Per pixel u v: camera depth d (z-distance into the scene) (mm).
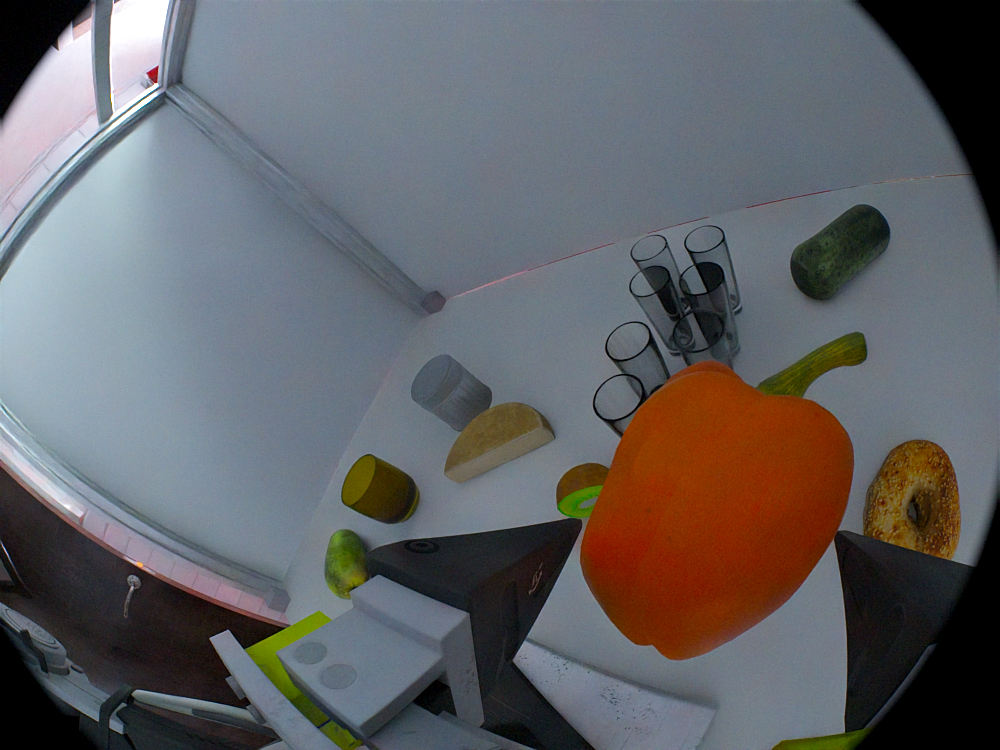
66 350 355
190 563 450
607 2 217
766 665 124
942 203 117
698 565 58
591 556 82
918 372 131
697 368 101
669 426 75
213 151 537
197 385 535
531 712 184
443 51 333
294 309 671
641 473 77
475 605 54
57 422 334
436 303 809
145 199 450
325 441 697
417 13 288
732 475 59
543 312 534
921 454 97
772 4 126
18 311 271
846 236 187
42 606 363
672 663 170
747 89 229
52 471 299
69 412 354
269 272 637
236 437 577
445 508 426
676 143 334
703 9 176
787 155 263
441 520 418
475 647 54
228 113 499
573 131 383
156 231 475
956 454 81
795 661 111
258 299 621
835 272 198
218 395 561
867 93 130
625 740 137
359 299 770
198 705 85
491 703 206
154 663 604
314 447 680
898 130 130
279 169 608
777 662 120
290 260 667
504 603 64
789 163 270
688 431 72
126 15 369
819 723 66
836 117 183
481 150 460
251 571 544
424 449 533
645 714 144
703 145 318
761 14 144
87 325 386
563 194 477
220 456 552
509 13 265
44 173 539
